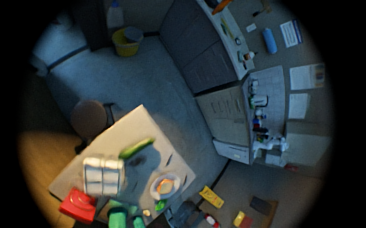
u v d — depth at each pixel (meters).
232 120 1.163
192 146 1.583
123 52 0.796
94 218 0.249
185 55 1.031
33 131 0.193
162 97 1.225
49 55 0.355
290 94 0.661
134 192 0.389
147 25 0.779
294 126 0.711
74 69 0.583
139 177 0.407
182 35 0.830
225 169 2.301
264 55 0.675
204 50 0.813
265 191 1.178
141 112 0.406
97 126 0.499
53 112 0.423
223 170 2.313
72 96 0.617
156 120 1.197
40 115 0.276
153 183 0.433
